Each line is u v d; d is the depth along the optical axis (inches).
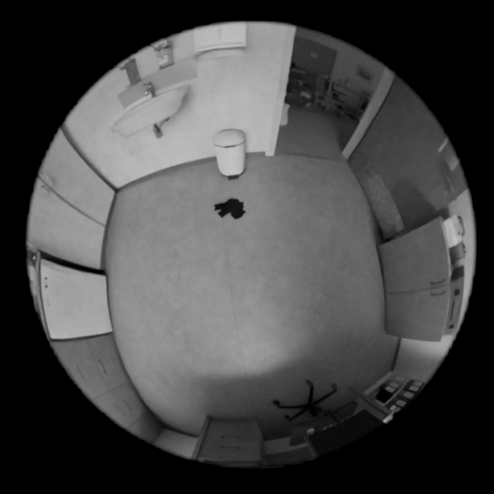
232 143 31.52
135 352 26.92
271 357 30.09
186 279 35.60
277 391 26.04
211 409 22.19
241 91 21.97
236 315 33.47
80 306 15.68
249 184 44.48
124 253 36.73
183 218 40.59
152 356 27.57
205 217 40.77
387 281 31.89
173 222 40.17
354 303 34.25
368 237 40.66
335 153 53.19
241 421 19.93
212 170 46.22
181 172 46.16
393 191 30.17
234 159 37.30
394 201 30.95
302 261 37.80
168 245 38.08
